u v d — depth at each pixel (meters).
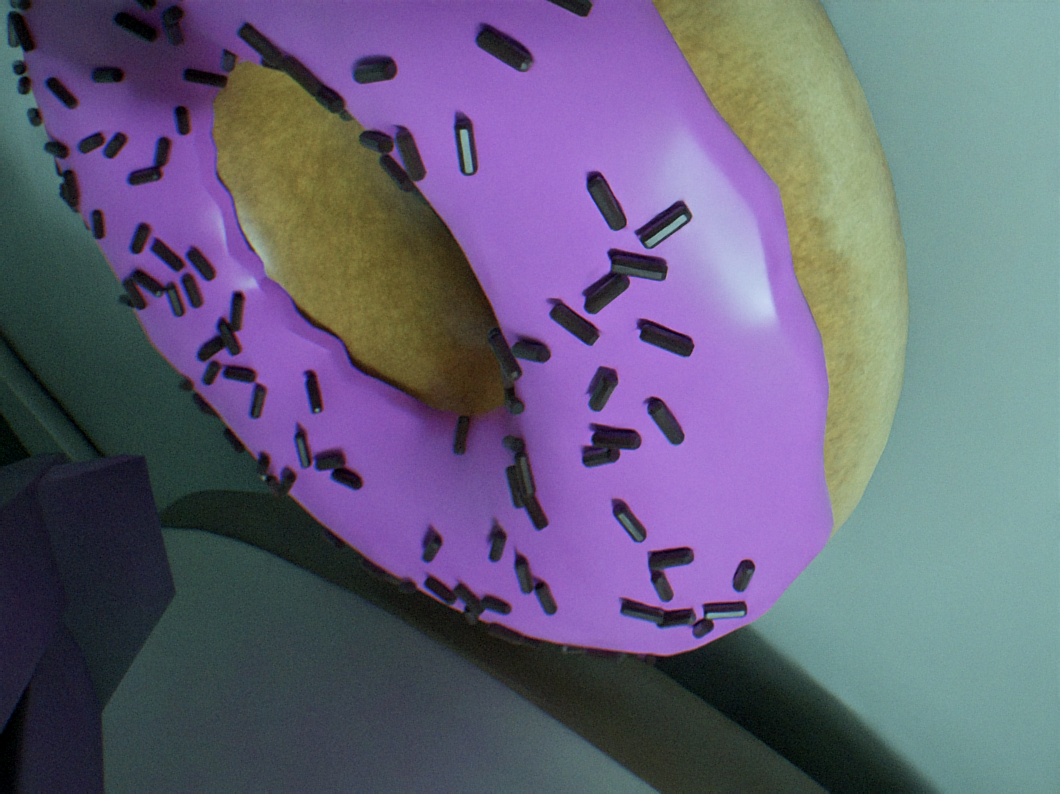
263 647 0.143
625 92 0.077
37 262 0.232
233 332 0.119
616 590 0.100
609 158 0.077
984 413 0.119
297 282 0.121
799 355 0.084
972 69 0.100
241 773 0.127
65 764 0.050
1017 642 0.135
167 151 0.108
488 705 0.138
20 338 0.265
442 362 0.122
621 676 0.146
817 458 0.090
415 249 0.132
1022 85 0.098
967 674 0.143
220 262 0.116
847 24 0.103
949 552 0.133
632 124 0.077
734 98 0.081
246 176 0.116
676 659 0.177
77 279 0.224
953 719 0.150
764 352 0.083
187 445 0.238
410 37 0.076
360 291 0.125
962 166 0.105
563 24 0.076
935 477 0.127
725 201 0.080
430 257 0.133
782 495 0.090
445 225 0.148
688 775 0.137
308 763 0.129
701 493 0.089
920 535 0.134
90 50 0.100
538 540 0.102
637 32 0.077
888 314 0.095
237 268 0.117
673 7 0.080
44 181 0.209
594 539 0.096
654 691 0.146
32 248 0.230
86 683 0.057
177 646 0.144
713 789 0.137
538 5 0.075
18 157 0.210
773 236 0.081
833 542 0.142
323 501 0.121
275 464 0.123
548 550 0.101
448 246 0.137
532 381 0.089
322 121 0.123
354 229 0.127
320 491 0.121
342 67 0.080
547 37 0.076
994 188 0.105
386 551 0.119
